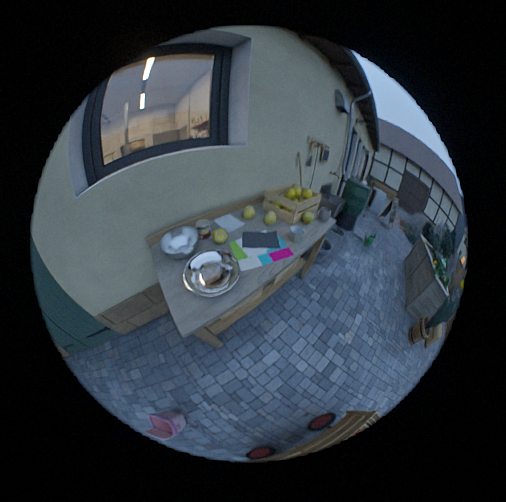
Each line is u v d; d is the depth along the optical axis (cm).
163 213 69.0
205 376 72.1
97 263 47.2
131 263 67.1
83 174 28.0
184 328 39.2
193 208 81.3
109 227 47.5
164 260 62.4
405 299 105.9
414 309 76.1
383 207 435.4
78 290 35.9
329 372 69.8
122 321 74.8
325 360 80.4
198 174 70.5
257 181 103.6
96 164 35.5
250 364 84.2
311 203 91.9
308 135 106.6
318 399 49.8
